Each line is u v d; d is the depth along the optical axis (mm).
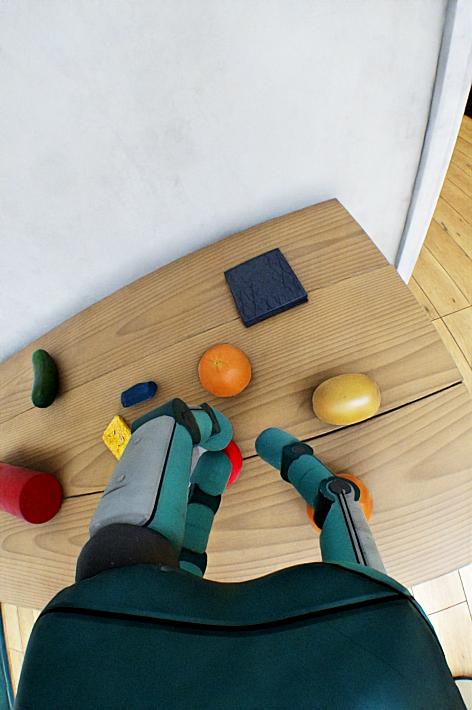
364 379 242
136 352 400
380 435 256
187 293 413
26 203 291
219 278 404
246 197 393
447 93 238
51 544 322
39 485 312
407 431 248
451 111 262
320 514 99
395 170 378
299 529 246
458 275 1040
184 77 219
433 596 653
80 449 368
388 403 265
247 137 303
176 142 289
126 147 276
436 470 224
